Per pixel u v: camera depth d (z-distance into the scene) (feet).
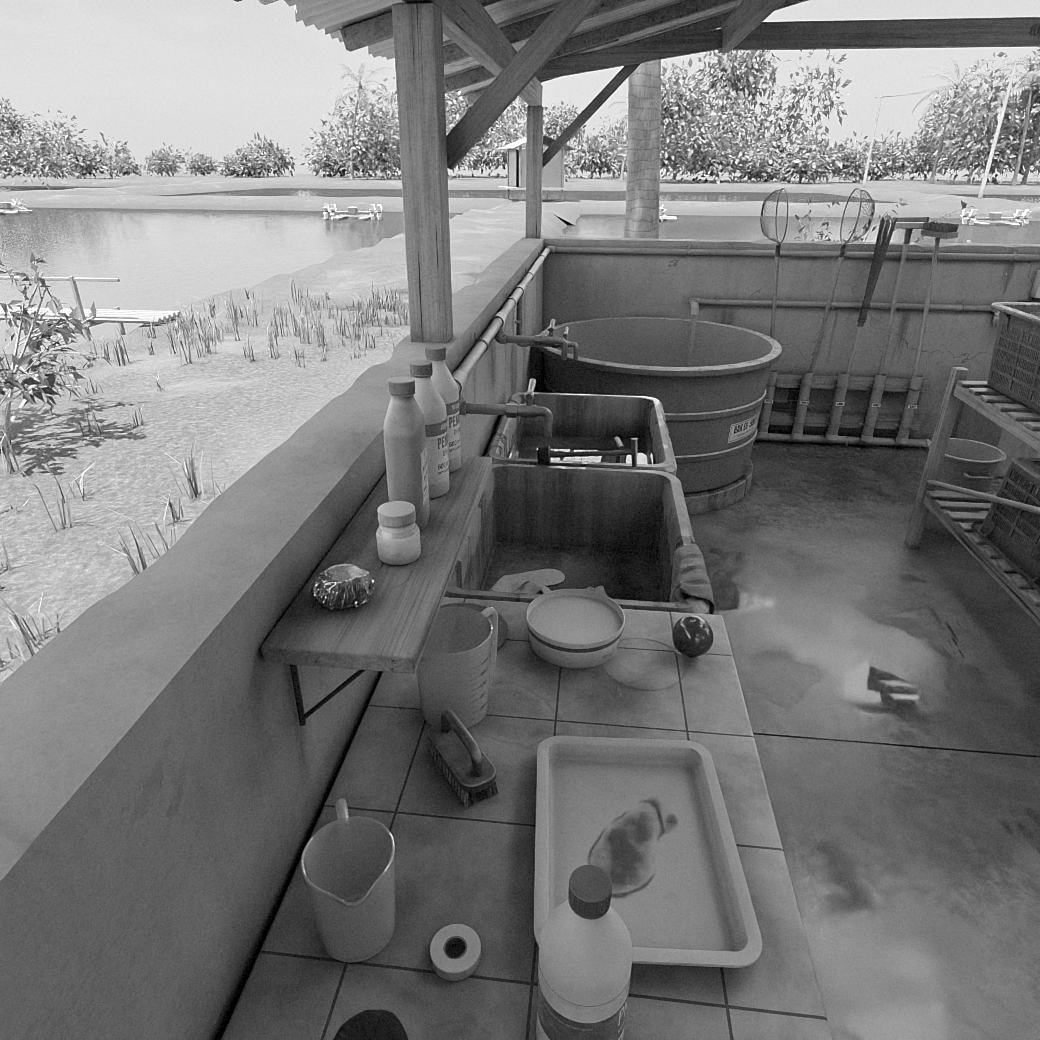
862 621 9.187
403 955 2.561
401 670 2.486
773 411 15.010
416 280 5.622
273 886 2.772
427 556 3.094
